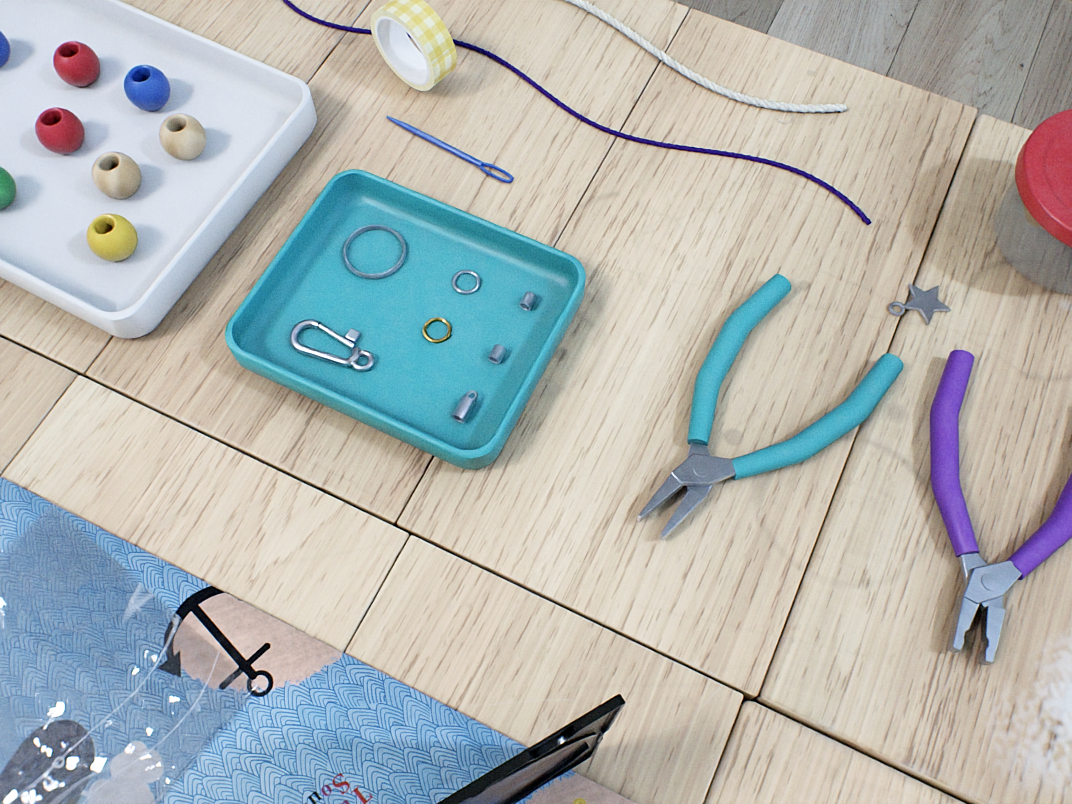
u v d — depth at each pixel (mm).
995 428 389
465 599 358
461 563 363
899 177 441
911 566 364
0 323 405
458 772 331
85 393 392
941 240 427
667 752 336
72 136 427
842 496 376
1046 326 409
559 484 377
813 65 470
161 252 416
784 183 439
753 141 449
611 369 399
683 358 401
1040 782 333
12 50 464
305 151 445
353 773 330
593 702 343
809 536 369
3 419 387
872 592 360
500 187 437
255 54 469
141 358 399
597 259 421
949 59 1471
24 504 370
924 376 398
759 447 384
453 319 403
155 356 399
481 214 431
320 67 468
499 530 369
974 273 420
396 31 456
